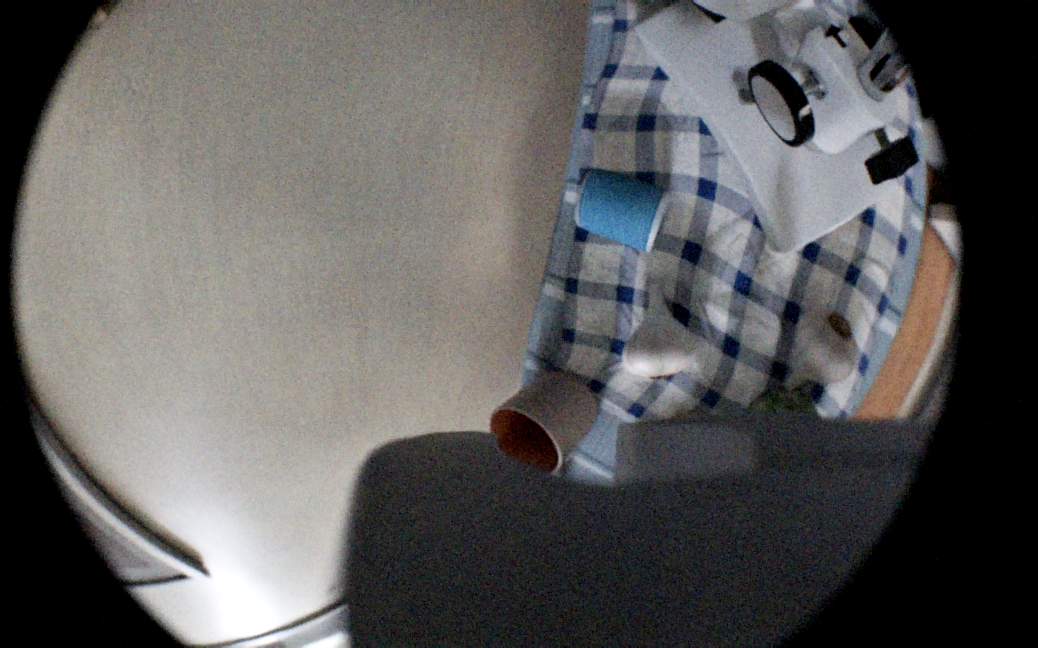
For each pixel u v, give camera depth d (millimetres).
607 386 246
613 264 226
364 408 269
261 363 166
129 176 59
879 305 66
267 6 76
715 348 178
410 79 174
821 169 82
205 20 52
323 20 107
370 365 256
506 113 263
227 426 148
